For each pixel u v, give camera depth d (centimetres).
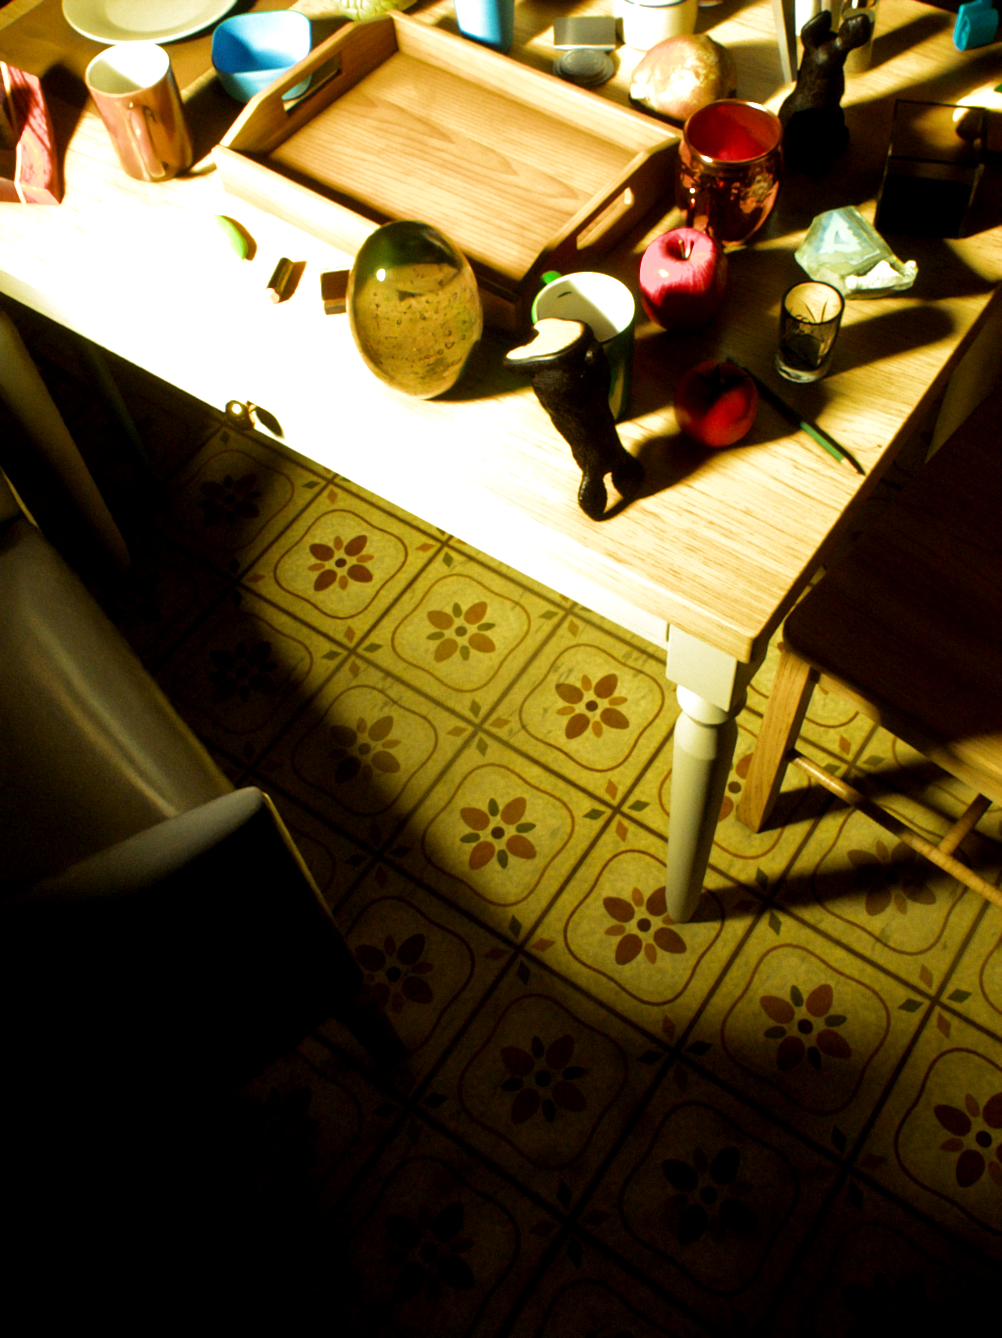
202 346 109.2
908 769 166.4
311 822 168.2
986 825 161.7
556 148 118.1
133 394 210.3
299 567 189.8
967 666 121.8
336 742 174.1
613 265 111.0
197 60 130.2
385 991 155.8
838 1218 139.4
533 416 102.6
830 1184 141.2
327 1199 143.9
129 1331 138.3
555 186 115.4
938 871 159.0
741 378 96.4
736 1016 151.4
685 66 115.5
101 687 126.6
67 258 116.1
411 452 101.5
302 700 177.9
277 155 120.3
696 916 158.1
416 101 123.1
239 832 89.2
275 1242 142.0
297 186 112.3
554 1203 142.1
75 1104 98.7
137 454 185.7
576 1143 145.2
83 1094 98.5
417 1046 152.1
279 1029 116.7
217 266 114.3
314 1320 137.7
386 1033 142.2
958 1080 146.0
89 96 128.3
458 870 163.3
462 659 179.6
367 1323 137.2
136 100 113.0
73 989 87.6
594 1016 152.5
